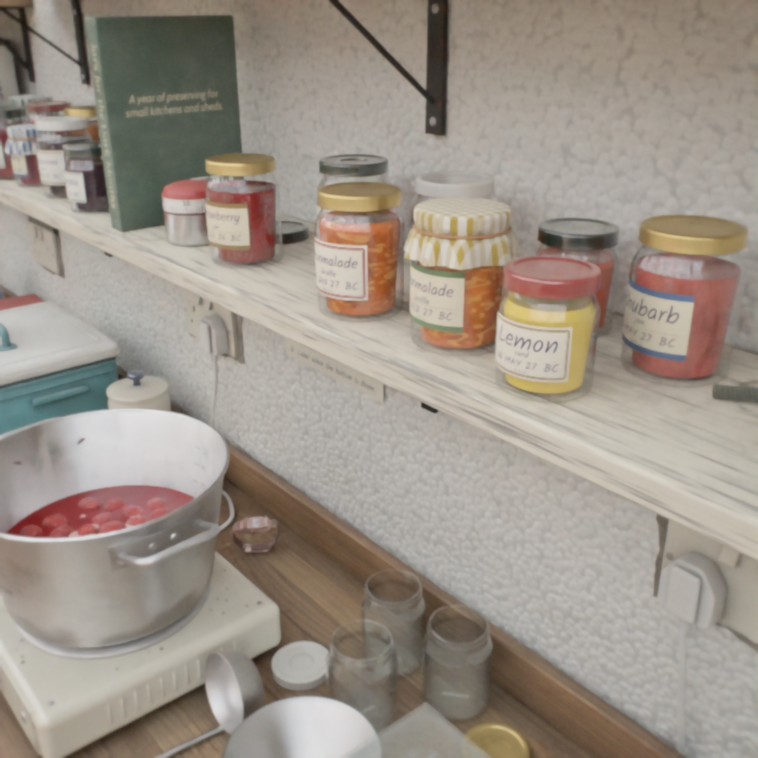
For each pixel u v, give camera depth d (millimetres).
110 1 1278
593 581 811
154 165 967
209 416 1383
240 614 924
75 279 1708
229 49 982
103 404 1392
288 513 1192
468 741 837
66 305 1792
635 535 756
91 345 1361
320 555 1142
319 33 917
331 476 1135
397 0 814
